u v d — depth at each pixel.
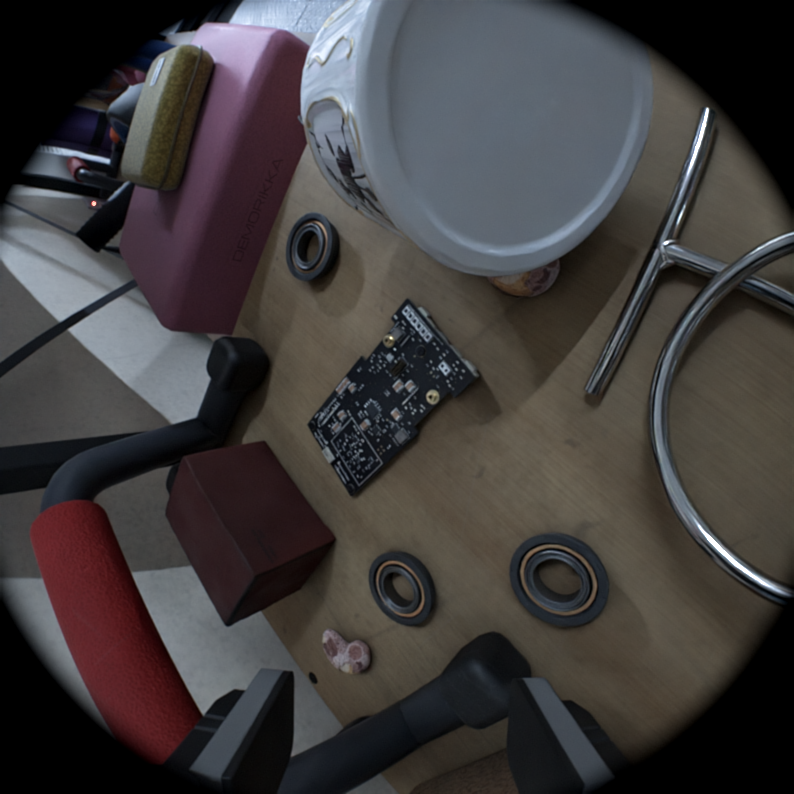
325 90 0.079
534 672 0.141
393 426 0.167
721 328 0.102
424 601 0.163
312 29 1.020
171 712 0.108
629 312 0.111
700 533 0.089
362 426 0.177
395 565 0.170
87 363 0.424
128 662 0.113
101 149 0.752
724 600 0.103
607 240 0.118
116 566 0.138
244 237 0.273
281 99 0.221
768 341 0.095
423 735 0.146
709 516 0.106
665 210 0.103
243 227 0.267
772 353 0.094
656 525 0.115
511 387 0.141
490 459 0.147
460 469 0.155
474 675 0.127
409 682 0.178
